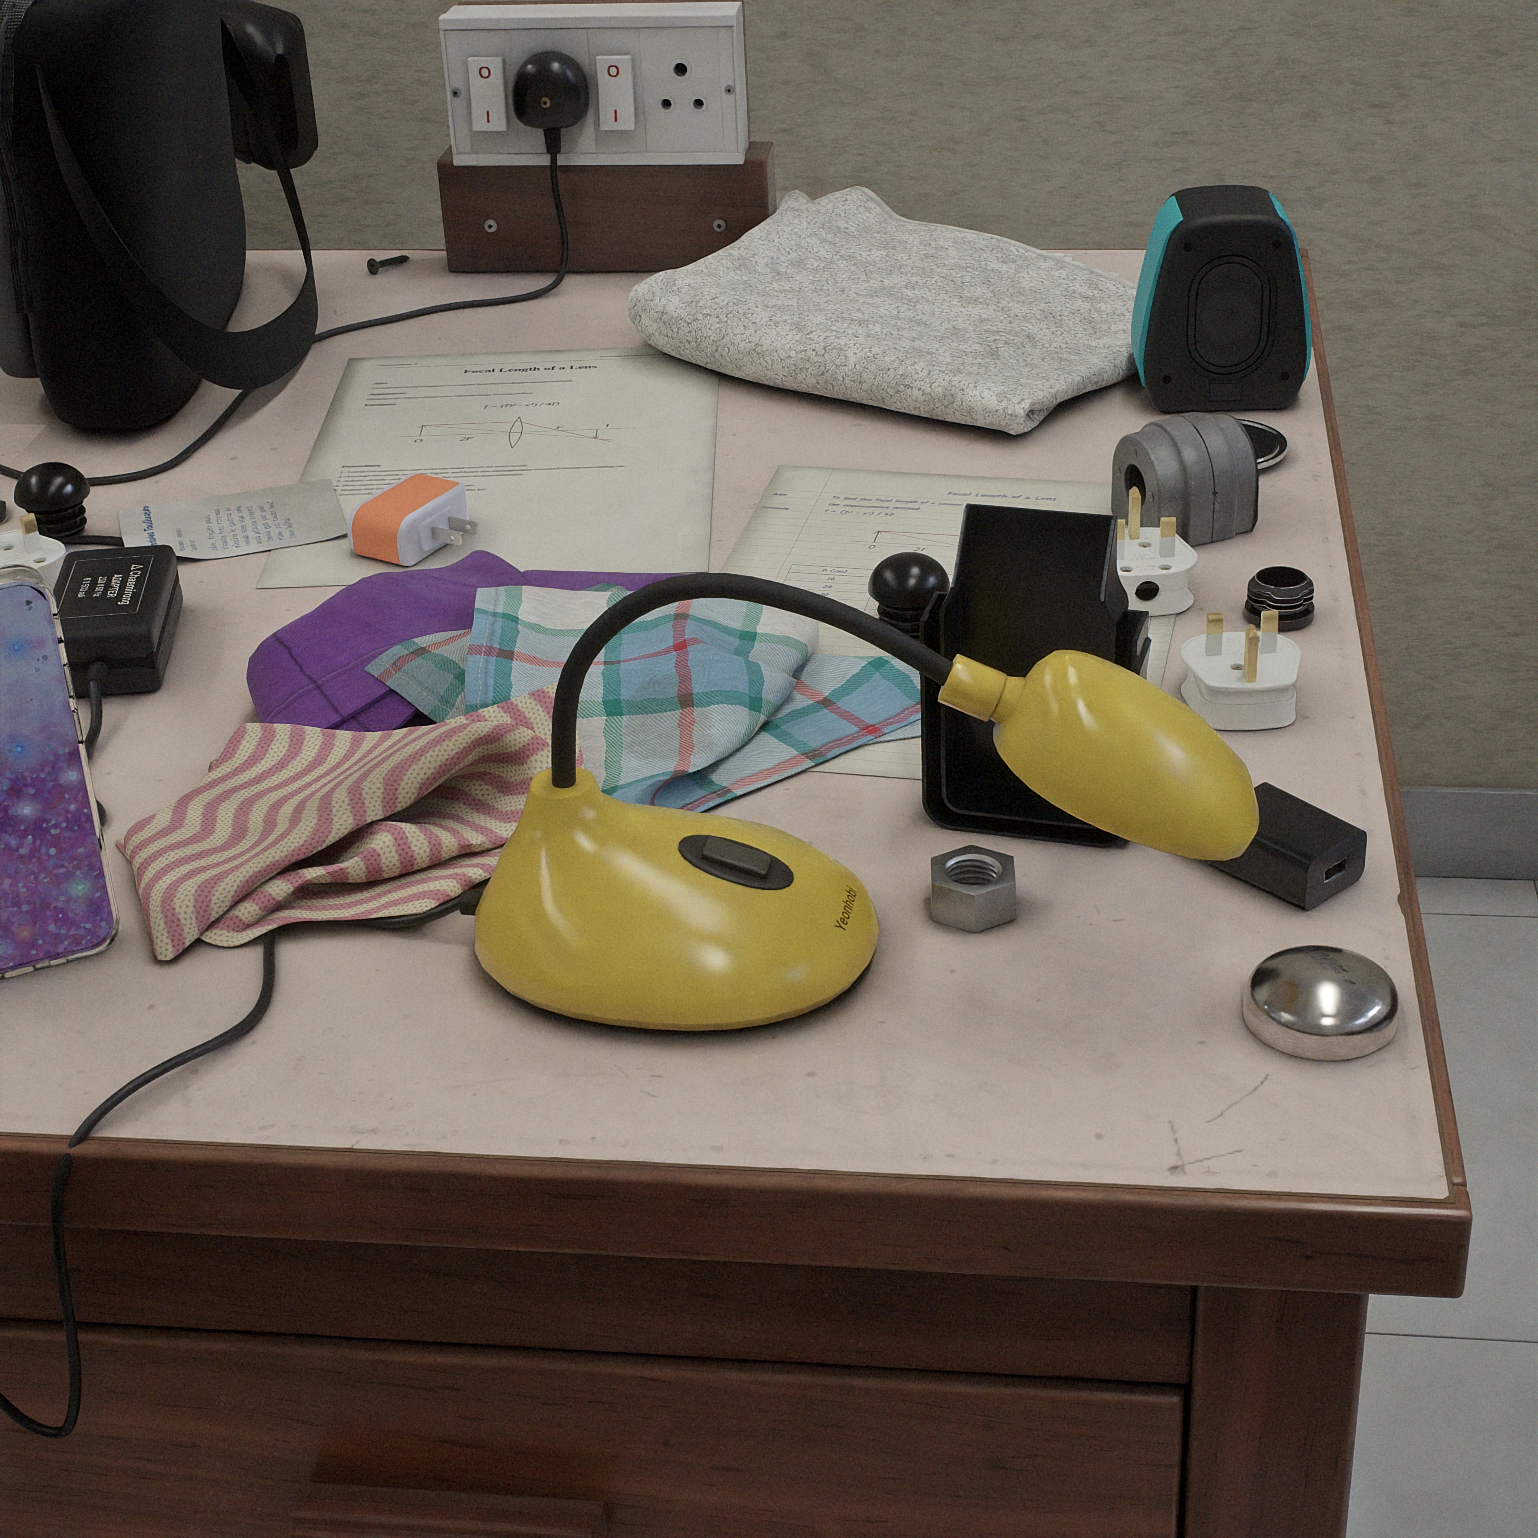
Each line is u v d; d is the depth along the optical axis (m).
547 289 1.524
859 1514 0.905
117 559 1.149
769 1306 0.868
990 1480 0.889
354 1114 0.840
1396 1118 0.814
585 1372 0.888
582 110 1.485
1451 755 2.488
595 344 1.452
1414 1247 0.782
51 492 1.221
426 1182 0.819
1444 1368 1.952
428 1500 0.923
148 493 1.295
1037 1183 0.795
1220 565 1.169
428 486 1.225
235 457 1.331
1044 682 0.822
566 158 1.517
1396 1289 0.791
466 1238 0.829
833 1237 0.809
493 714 1.032
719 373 1.405
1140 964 0.895
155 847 0.962
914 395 1.316
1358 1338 0.835
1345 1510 0.873
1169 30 2.180
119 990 0.908
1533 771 2.485
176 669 1.124
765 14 2.216
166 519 1.264
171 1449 0.933
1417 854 2.535
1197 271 1.290
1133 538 1.147
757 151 1.525
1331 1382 0.845
